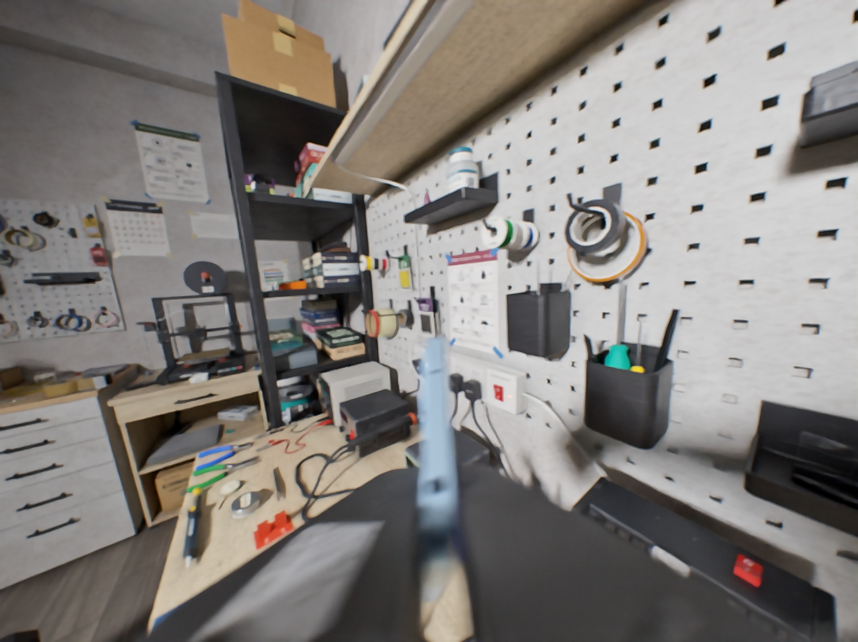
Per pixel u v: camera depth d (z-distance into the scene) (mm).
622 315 344
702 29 254
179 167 1658
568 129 365
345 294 1336
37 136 1345
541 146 399
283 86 819
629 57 301
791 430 243
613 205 287
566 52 361
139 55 1425
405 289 777
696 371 293
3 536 1072
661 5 274
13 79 1288
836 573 247
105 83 1455
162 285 1668
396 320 871
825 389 227
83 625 970
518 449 547
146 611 1004
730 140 250
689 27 261
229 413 1774
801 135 193
